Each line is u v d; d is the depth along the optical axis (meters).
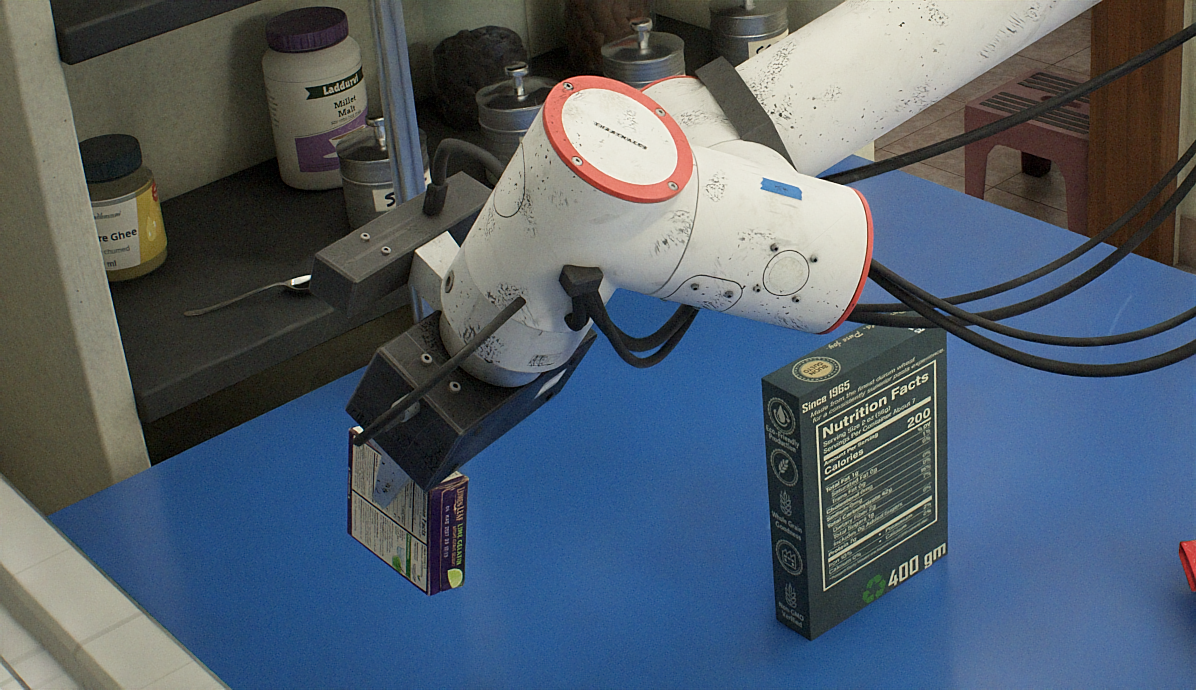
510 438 1.478
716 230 0.918
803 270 0.943
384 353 0.949
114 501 1.410
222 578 1.317
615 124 0.904
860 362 1.187
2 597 0.316
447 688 1.202
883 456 1.229
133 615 0.300
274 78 1.809
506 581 1.307
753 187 0.935
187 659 0.289
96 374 1.480
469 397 0.958
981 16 1.045
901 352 1.211
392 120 1.487
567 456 1.451
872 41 1.037
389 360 0.948
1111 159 3.365
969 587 1.280
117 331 1.486
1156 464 1.404
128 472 1.527
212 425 1.971
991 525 1.345
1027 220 1.788
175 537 1.365
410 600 1.290
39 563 0.314
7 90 1.386
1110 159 3.366
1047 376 1.528
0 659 0.290
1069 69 4.324
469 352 0.888
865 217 0.966
